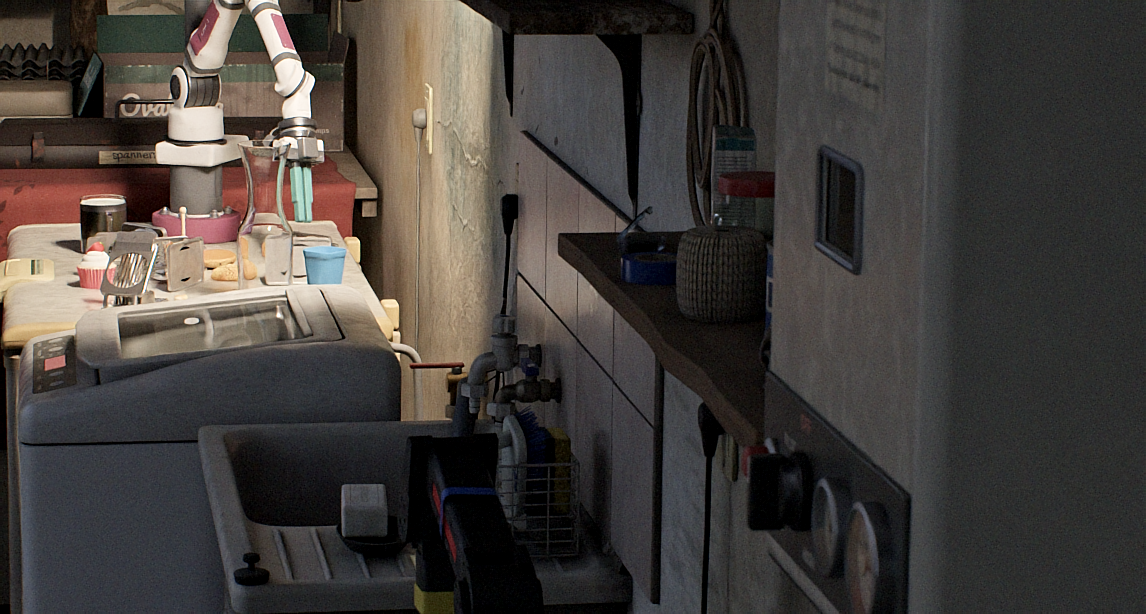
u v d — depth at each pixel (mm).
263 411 4643
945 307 1620
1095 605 1662
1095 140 1616
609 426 3857
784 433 1918
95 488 4625
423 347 5865
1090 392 1640
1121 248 1629
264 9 5746
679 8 3432
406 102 6078
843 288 1786
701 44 3270
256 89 6987
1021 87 1605
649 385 3597
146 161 6735
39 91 6925
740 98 3153
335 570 3830
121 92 6925
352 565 3855
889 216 1686
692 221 3398
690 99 3318
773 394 1946
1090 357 1637
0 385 6452
